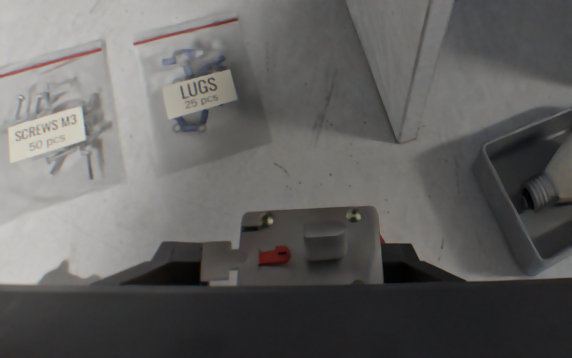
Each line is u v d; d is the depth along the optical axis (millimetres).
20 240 312
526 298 130
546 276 393
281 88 414
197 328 98
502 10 515
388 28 368
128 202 343
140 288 109
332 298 117
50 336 87
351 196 386
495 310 122
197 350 92
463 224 397
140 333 93
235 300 110
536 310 125
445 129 433
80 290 103
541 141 447
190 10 427
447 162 419
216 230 349
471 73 468
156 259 141
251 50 423
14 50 371
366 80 437
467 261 384
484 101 457
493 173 384
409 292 125
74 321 93
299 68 427
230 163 374
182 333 96
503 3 520
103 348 87
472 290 130
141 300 104
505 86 470
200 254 149
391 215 386
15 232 314
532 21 518
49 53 377
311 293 118
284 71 422
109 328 93
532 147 442
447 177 413
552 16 529
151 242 335
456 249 386
